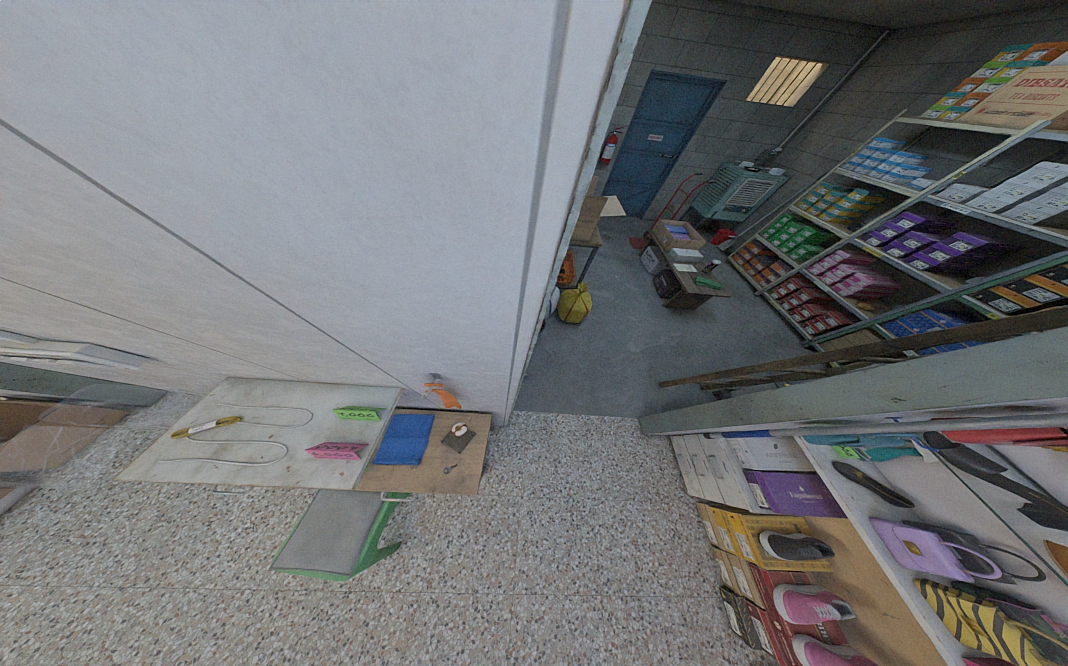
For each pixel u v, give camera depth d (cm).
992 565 60.0
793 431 72.7
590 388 178.0
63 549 100.2
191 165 12.2
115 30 8.1
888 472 89.0
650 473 142.0
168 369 53.6
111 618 89.8
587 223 168.0
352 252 17.3
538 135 10.3
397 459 77.3
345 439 50.5
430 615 97.5
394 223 14.8
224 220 15.2
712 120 297.3
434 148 11.0
